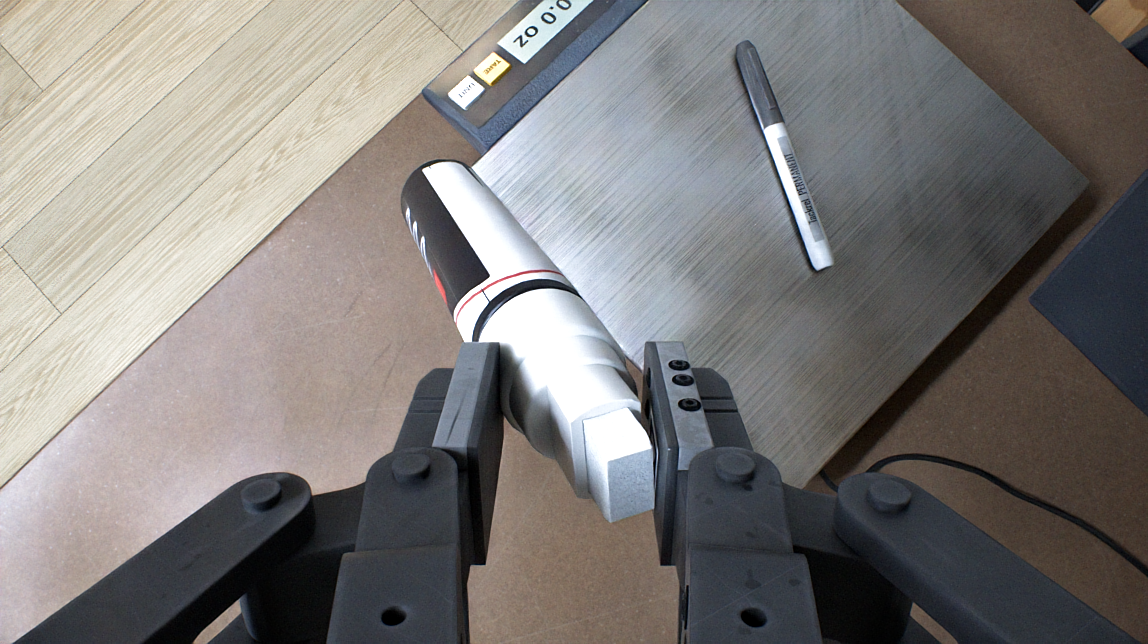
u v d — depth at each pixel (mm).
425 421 122
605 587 438
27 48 1438
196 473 446
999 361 452
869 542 90
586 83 423
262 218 1396
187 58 1433
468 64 453
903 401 449
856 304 408
